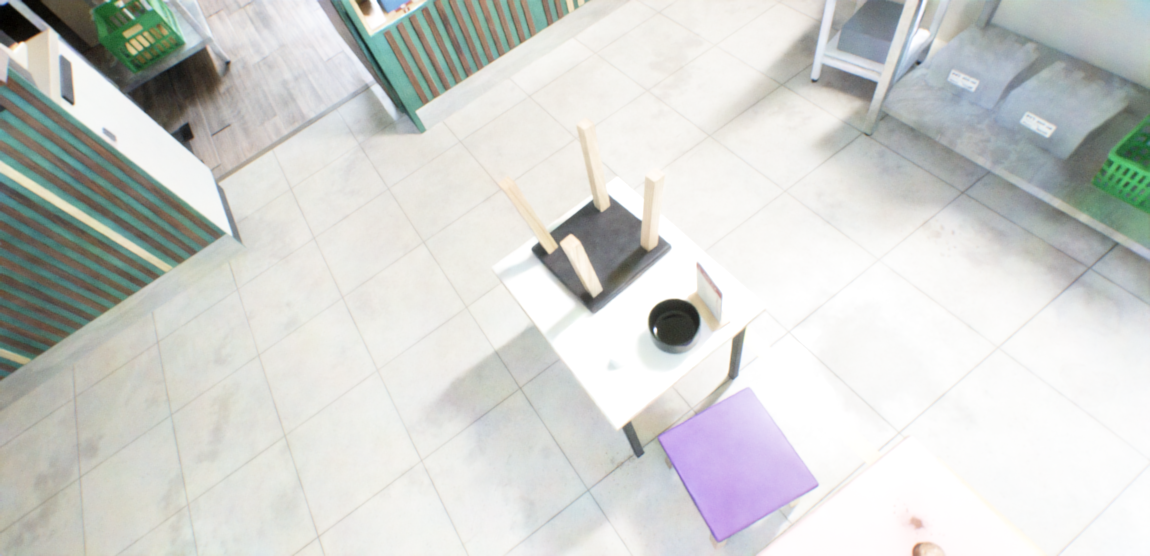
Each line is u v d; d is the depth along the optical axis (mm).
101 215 2035
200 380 2148
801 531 997
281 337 2164
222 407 2054
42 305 2129
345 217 2437
